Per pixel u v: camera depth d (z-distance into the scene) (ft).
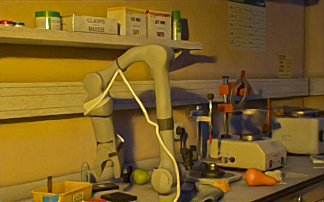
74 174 6.377
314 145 8.559
